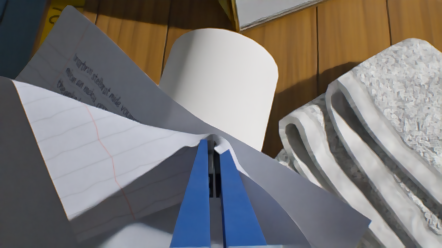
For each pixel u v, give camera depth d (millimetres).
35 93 291
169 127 308
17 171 318
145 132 297
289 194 301
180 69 328
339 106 337
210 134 303
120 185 292
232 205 239
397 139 330
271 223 285
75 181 288
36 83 380
